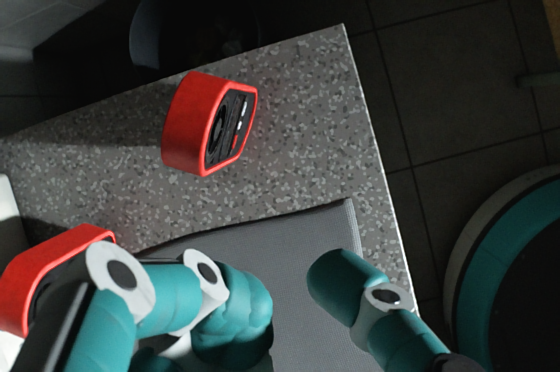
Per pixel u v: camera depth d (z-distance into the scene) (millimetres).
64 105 1183
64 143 355
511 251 989
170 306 112
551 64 1162
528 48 1162
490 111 1196
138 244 362
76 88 1263
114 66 1260
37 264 259
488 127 1202
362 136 336
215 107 223
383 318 147
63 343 76
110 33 1184
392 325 144
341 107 334
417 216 1252
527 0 1143
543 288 991
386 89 1211
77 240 307
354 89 331
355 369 361
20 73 1018
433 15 1174
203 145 224
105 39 1224
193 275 124
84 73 1269
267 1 1202
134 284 101
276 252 353
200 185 351
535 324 1004
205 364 139
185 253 130
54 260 270
